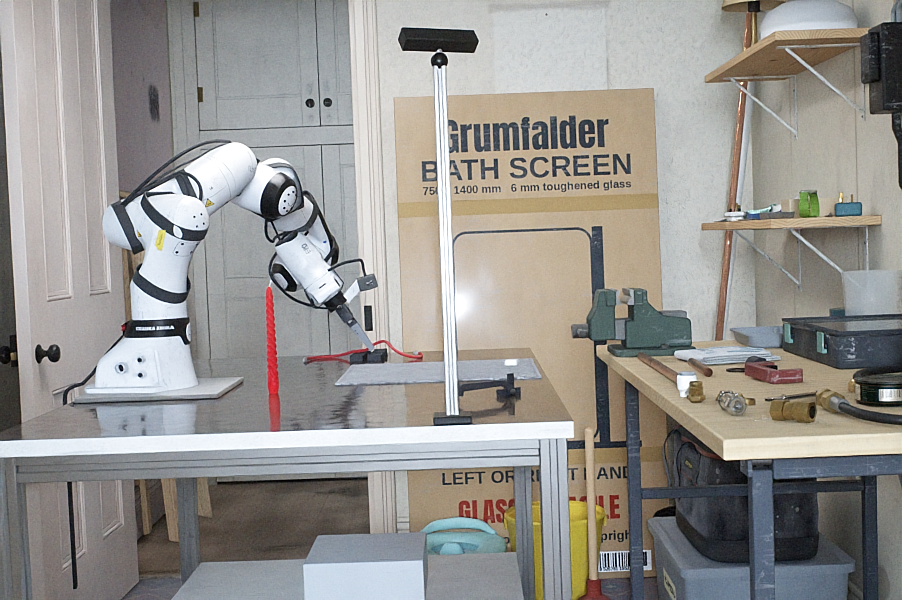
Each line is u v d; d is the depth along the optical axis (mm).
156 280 2414
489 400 2170
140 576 3938
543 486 1911
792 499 2715
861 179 2791
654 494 2533
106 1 3735
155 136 5022
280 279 3037
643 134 3725
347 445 1902
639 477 2530
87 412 2208
